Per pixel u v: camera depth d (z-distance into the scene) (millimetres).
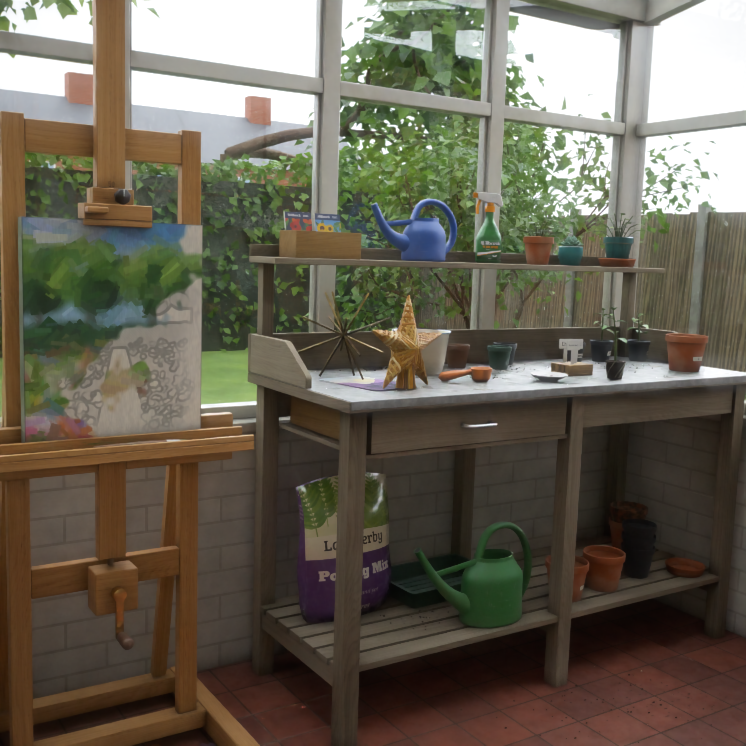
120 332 2045
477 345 3051
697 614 3255
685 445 3270
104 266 2008
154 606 2619
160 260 2073
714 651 2977
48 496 2421
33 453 1895
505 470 3270
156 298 2079
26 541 2062
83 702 2391
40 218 1924
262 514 2639
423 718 2484
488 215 2929
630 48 3374
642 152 3469
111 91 2009
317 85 2717
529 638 3033
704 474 3207
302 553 2541
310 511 2541
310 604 2547
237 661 2785
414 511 3075
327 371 2695
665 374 2888
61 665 2496
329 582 2545
